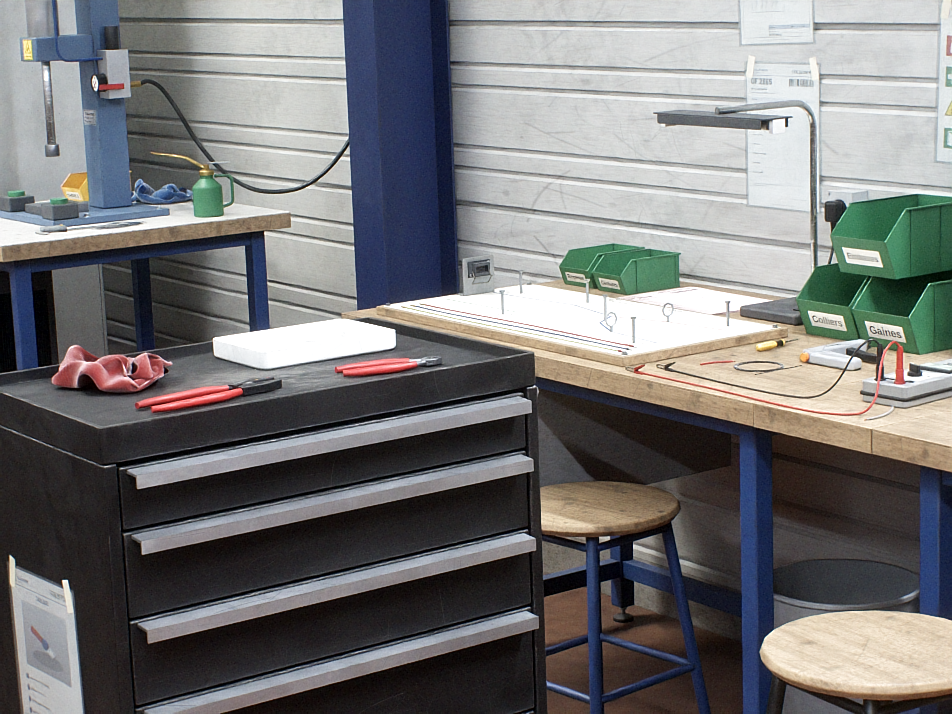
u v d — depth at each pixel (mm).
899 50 4051
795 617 3870
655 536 4874
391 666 2971
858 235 3890
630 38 4696
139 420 2725
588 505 3878
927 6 3978
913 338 3710
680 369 3674
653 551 4897
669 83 4610
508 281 5206
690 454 4283
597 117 4831
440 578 3039
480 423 3043
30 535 2927
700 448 4297
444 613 3051
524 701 3161
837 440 3241
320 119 5821
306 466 2879
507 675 3135
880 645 2931
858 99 4157
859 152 4175
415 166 5313
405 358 3098
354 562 2947
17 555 2977
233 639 2848
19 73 5937
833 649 2922
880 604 3822
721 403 3450
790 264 4380
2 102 5919
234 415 2800
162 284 6753
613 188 4822
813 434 3282
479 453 3049
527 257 5127
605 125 4811
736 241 4518
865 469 4286
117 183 5396
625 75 4728
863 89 4142
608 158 4830
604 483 4033
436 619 3044
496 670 3122
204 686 2832
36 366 5035
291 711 2919
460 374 3008
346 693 2969
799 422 3304
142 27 6614
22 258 4925
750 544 3516
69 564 2830
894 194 4115
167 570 2775
